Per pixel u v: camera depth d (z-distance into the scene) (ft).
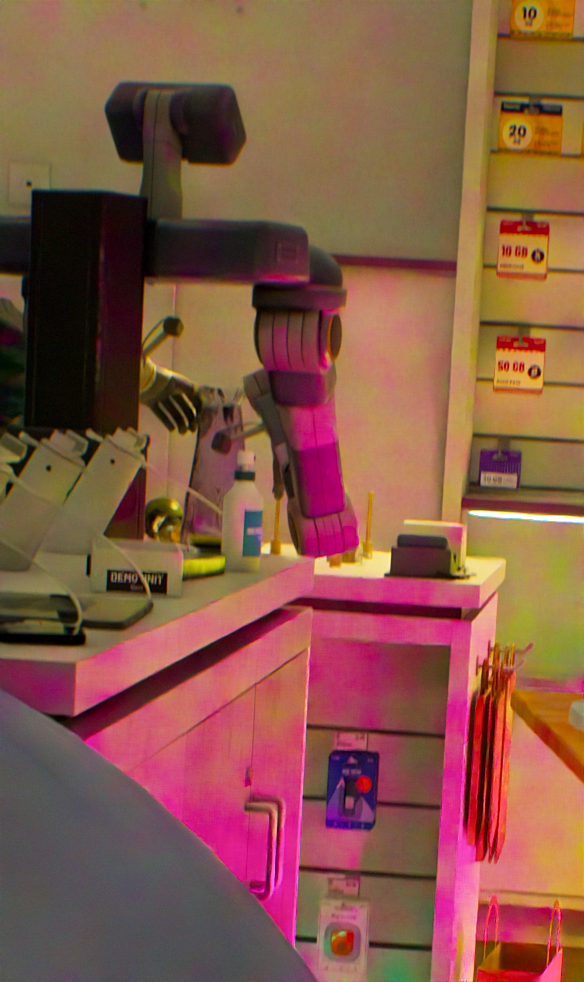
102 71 18.407
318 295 11.916
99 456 10.712
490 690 14.255
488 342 18.491
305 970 2.206
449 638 13.415
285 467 12.842
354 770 13.936
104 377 11.832
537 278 18.052
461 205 17.648
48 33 18.395
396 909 14.388
